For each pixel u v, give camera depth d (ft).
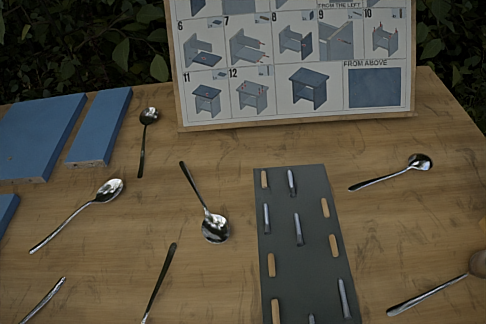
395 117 1.839
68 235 1.452
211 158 1.723
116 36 3.081
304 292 1.189
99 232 1.454
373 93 1.746
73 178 1.707
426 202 1.420
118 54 2.901
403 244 1.291
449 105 1.885
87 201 1.587
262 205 1.480
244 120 1.805
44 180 1.685
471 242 1.257
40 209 1.573
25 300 1.235
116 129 1.909
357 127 1.802
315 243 1.326
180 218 1.477
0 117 2.217
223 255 1.334
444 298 1.116
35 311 1.179
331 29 1.648
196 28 1.657
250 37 1.669
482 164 1.541
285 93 1.756
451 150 1.626
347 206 1.448
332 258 1.273
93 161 1.714
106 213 1.527
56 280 1.295
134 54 4.171
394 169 1.571
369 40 1.659
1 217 1.480
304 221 1.404
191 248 1.368
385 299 1.145
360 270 1.235
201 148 1.782
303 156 1.681
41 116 2.055
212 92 1.760
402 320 1.084
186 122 1.812
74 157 1.736
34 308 1.188
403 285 1.173
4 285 1.286
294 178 1.573
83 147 1.788
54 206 1.580
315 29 1.650
